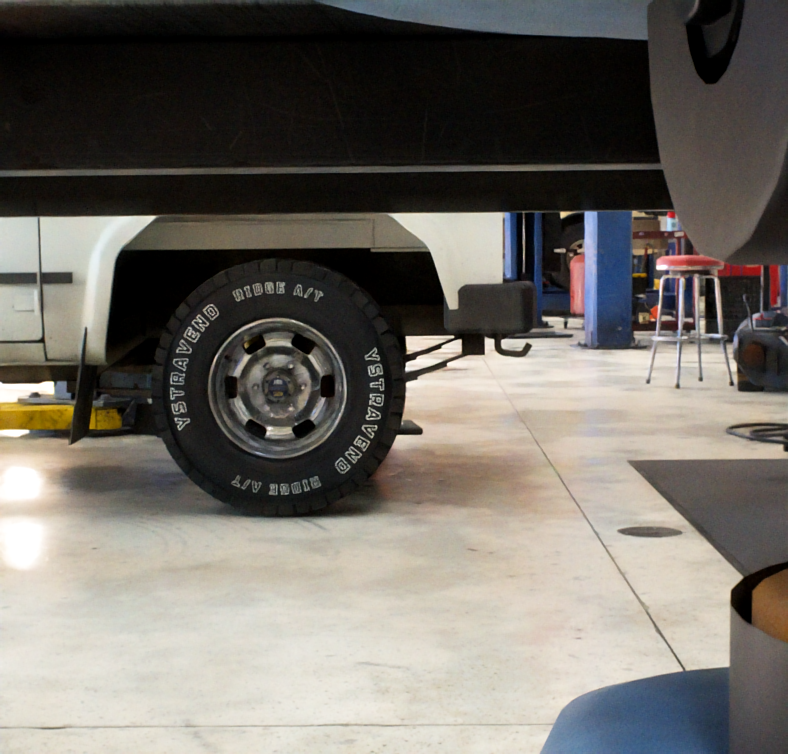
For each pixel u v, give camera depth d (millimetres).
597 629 3320
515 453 6094
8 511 4877
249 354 4812
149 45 476
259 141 478
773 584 314
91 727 2683
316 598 3637
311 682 2941
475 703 2796
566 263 17295
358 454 4683
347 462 4685
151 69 477
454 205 1204
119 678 2981
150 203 1207
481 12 336
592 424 7032
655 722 326
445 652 3146
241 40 476
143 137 478
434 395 8442
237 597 3656
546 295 17244
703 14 271
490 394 8465
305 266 4647
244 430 4780
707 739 315
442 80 476
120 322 5055
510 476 5498
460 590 3705
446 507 4868
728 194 268
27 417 6724
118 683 2947
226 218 4834
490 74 475
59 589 3760
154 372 4678
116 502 5027
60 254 4615
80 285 4626
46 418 6729
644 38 371
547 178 1202
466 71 475
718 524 4500
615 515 4696
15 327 4651
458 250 4614
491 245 4636
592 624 3363
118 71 477
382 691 2877
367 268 5124
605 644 3196
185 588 3757
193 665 3068
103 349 4643
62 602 3623
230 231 4837
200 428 4686
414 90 476
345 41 475
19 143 479
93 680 2969
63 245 4613
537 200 1203
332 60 476
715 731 320
